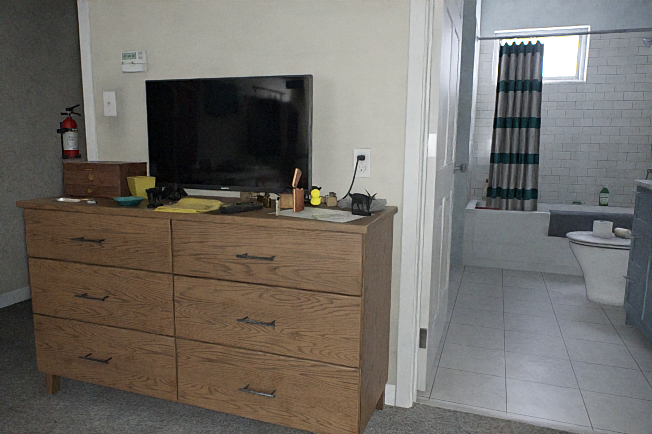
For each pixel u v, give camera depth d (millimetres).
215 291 1647
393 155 1843
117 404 1963
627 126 4331
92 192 2005
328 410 1568
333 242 1478
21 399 1992
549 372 2279
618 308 3175
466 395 2064
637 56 4230
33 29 3154
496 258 4144
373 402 1726
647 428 1840
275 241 1543
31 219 1883
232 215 1579
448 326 2832
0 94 2973
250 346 1632
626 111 4317
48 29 3257
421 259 1912
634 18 4205
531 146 4030
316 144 1940
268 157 1849
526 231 4033
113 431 1782
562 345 2585
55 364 1954
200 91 1906
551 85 4484
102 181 1984
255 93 1829
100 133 2289
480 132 4748
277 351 1600
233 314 1636
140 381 1817
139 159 2236
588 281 3291
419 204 1838
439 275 2390
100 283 1813
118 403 1970
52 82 3312
